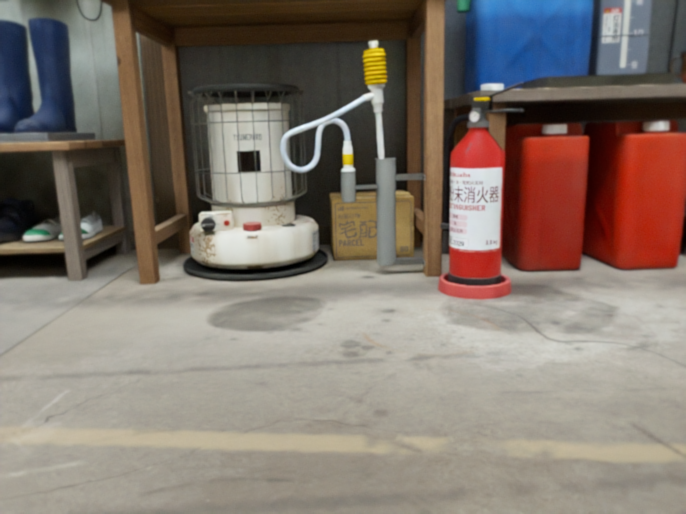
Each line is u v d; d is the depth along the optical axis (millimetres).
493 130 1520
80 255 1671
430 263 1599
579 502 633
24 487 690
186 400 903
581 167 1554
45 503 658
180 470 715
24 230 1842
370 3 1587
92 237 1814
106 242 1879
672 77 1476
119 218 2010
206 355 1085
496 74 1722
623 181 1569
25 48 1810
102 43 1955
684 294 1378
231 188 1667
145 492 673
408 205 1811
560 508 624
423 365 1010
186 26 1846
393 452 741
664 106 1916
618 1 1744
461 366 1001
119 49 1481
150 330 1233
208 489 675
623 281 1506
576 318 1231
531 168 1561
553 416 821
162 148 2027
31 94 1857
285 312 1328
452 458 724
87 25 1942
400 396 896
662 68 1963
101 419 850
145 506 648
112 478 703
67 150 1608
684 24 1933
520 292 1432
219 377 985
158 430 814
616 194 1602
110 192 1991
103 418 853
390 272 1671
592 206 1742
